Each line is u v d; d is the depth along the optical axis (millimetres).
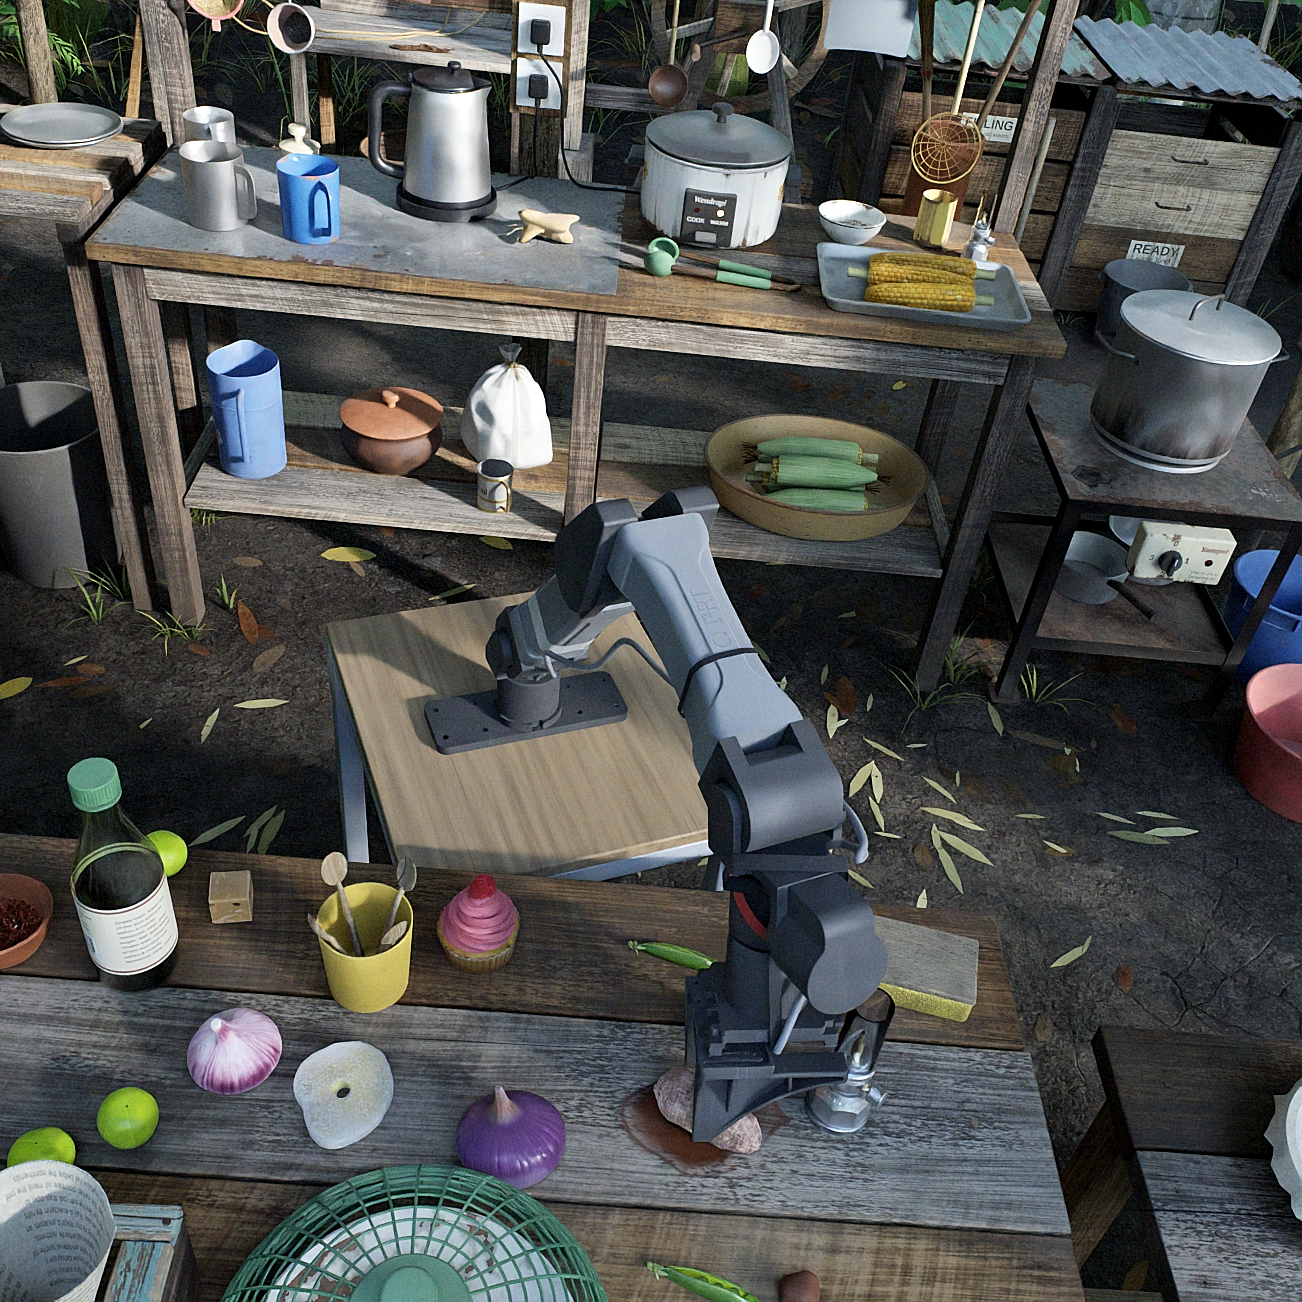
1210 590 3064
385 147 4394
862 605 2875
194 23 5042
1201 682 2790
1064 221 3972
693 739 855
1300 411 2868
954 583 2494
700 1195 892
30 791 2227
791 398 3582
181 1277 756
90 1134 881
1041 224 3999
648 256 2164
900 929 1045
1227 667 2609
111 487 2432
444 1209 765
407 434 2470
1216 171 3887
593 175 4698
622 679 1375
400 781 1230
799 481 2539
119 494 2442
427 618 1420
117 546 2706
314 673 2528
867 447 2717
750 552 2471
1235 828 2456
